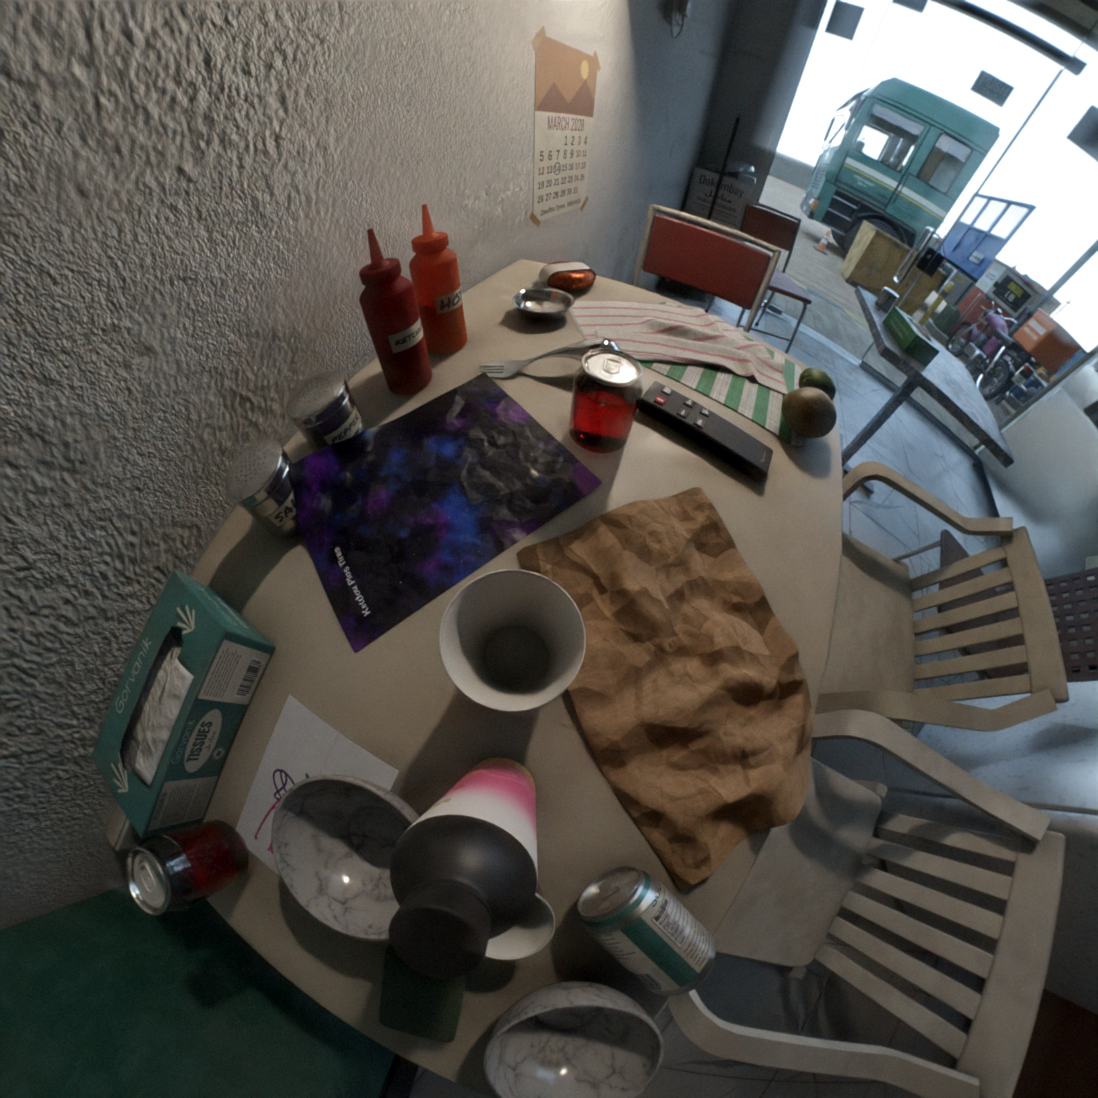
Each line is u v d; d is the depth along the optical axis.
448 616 0.209
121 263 0.113
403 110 0.219
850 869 0.374
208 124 0.097
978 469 1.567
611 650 0.281
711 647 0.274
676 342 0.465
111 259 0.105
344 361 0.433
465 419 0.391
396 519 0.336
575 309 0.505
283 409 0.378
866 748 0.832
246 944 0.245
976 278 2.351
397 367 0.367
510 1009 0.119
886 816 0.400
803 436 0.389
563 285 0.512
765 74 0.683
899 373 1.994
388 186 0.294
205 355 0.237
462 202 0.414
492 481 0.355
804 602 0.308
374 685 0.271
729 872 0.199
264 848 0.190
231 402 0.297
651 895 0.158
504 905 0.072
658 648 0.277
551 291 0.492
